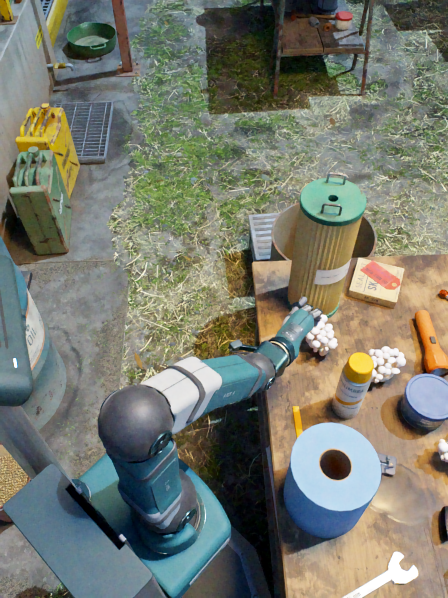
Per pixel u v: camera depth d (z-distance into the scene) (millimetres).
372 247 1987
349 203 1187
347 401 1208
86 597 720
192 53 4050
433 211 2942
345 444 1037
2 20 3067
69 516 786
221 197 3045
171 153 3301
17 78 3043
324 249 1230
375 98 3639
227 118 3524
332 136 3383
